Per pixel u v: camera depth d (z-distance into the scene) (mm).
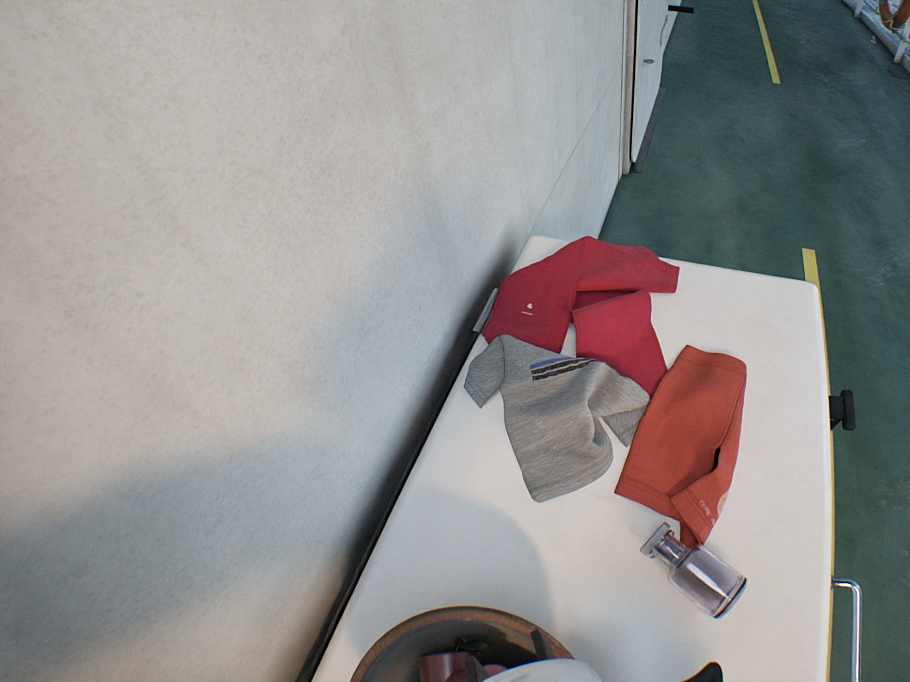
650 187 1834
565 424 476
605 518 410
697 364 552
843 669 577
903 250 1516
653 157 2003
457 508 414
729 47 3153
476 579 357
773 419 489
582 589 352
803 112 2367
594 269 670
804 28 3670
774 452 456
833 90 2623
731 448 439
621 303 598
